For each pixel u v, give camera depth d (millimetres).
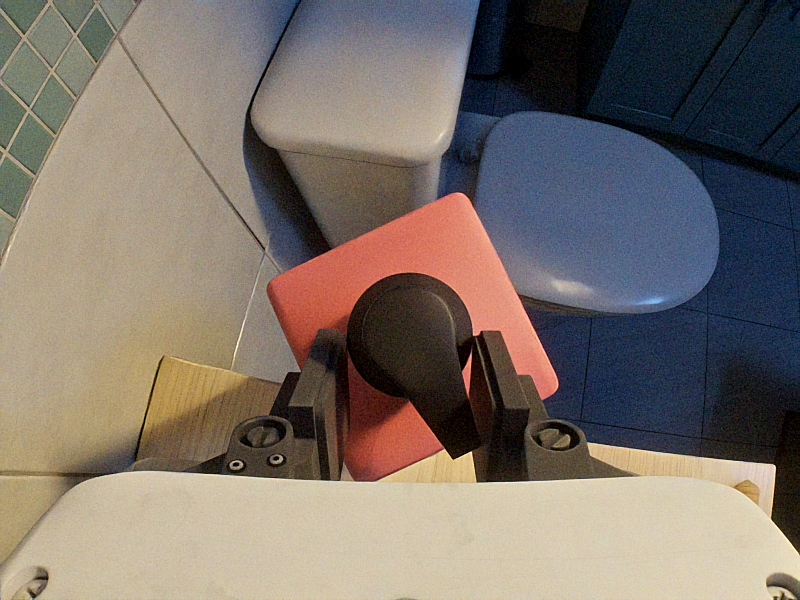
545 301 772
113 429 314
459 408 109
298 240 668
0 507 205
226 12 354
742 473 326
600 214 799
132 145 287
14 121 187
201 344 439
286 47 450
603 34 1147
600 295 759
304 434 98
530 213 801
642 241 783
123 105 268
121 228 294
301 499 56
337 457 115
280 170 553
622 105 1234
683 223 794
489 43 1307
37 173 212
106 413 304
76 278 258
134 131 285
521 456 93
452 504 55
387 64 434
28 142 199
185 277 391
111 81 250
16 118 188
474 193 871
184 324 402
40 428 238
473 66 1404
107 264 286
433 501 56
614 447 338
